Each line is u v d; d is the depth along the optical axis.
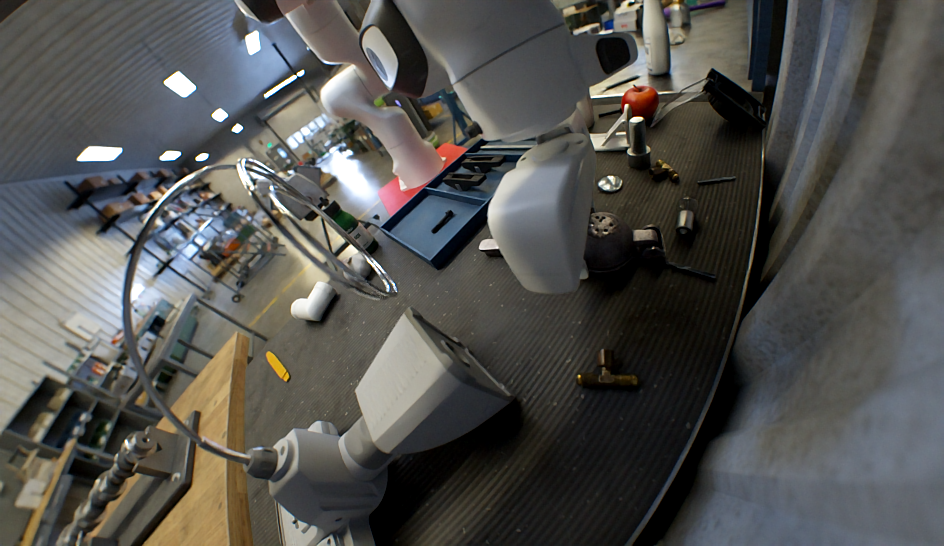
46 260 1.839
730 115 0.260
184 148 8.148
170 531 0.180
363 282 0.142
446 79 0.203
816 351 0.069
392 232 0.471
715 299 0.164
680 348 0.156
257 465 0.103
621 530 0.100
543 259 0.146
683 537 0.087
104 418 1.558
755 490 0.059
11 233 1.398
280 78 9.995
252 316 2.718
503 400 0.170
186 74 4.225
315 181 1.566
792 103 0.163
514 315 0.243
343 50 0.468
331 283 0.451
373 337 0.304
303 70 11.406
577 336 0.201
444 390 0.132
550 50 0.121
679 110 0.352
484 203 0.365
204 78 5.054
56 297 1.777
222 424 0.304
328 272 0.120
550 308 0.231
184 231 5.971
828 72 0.095
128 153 4.652
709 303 0.165
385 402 0.143
